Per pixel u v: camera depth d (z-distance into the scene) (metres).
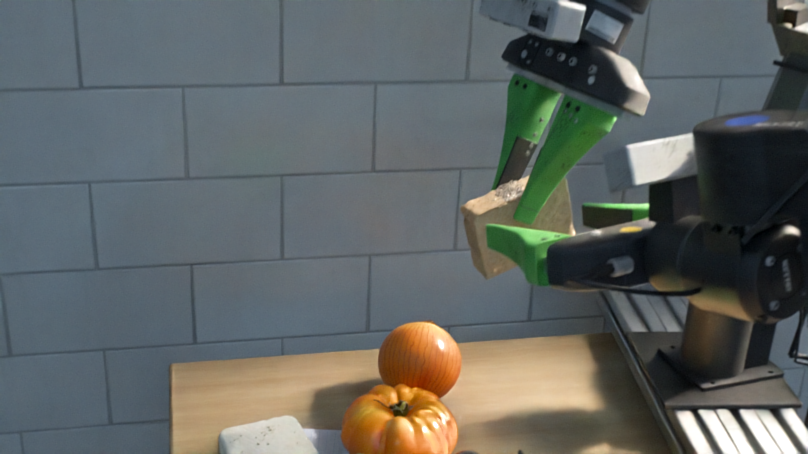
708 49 1.170
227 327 1.192
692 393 1.007
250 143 1.105
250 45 1.062
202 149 1.097
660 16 1.141
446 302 1.239
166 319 1.172
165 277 1.150
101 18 1.020
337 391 1.067
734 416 0.997
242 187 1.124
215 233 1.140
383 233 1.183
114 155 1.080
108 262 1.129
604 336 1.193
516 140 0.781
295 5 1.054
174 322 1.176
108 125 1.066
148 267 1.143
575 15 0.691
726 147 0.549
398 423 0.922
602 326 1.302
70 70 1.035
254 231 1.149
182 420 1.010
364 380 1.088
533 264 0.648
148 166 1.093
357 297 1.211
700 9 1.148
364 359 1.125
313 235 1.166
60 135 1.060
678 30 1.153
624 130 1.191
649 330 1.138
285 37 1.065
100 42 1.029
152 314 1.166
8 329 1.138
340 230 1.170
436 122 1.139
